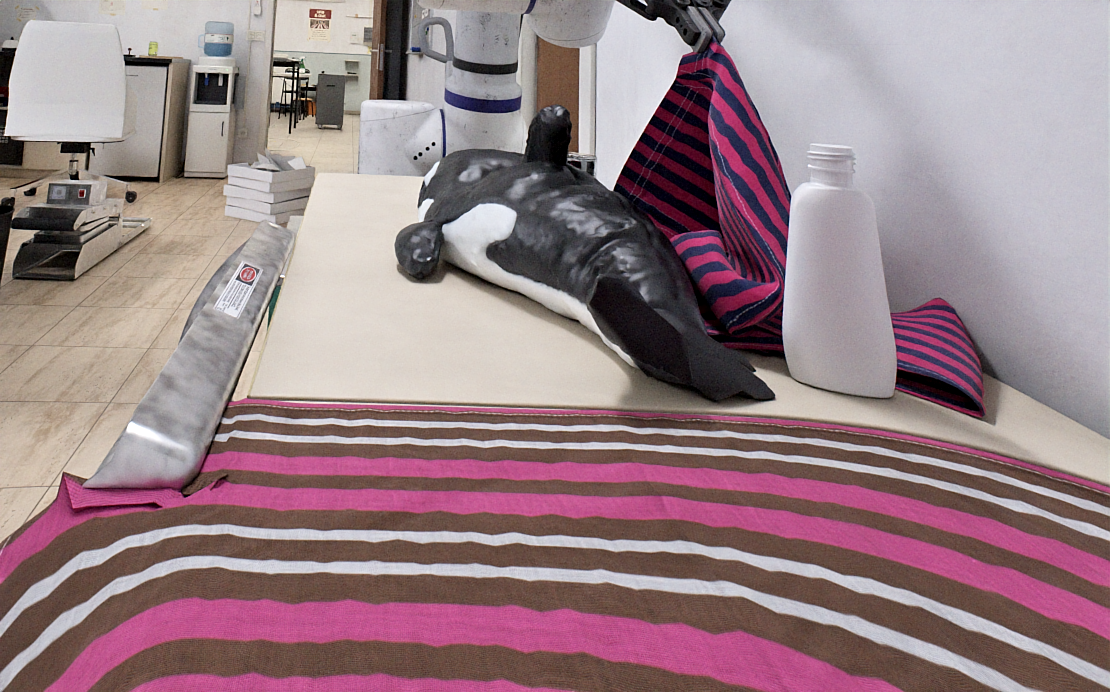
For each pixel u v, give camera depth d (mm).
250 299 463
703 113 575
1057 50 435
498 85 1376
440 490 287
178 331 2383
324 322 468
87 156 5163
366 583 236
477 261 556
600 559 254
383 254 640
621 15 1089
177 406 314
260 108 5776
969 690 243
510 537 261
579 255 474
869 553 280
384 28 5003
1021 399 439
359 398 365
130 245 3431
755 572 258
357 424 336
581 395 380
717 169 503
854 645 242
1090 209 422
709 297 459
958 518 314
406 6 5471
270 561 243
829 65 618
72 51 4120
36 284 2805
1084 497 356
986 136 471
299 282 549
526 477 299
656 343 373
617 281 373
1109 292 419
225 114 5415
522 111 2122
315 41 12978
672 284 430
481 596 233
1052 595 291
